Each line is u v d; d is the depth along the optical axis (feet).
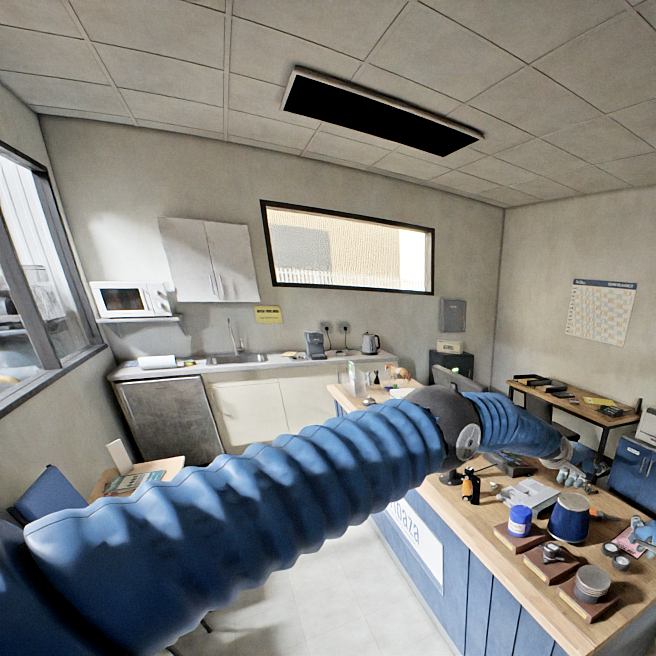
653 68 4.322
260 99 5.935
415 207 11.647
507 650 3.844
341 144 8.172
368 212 10.862
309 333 10.062
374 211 10.953
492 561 3.412
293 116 6.669
